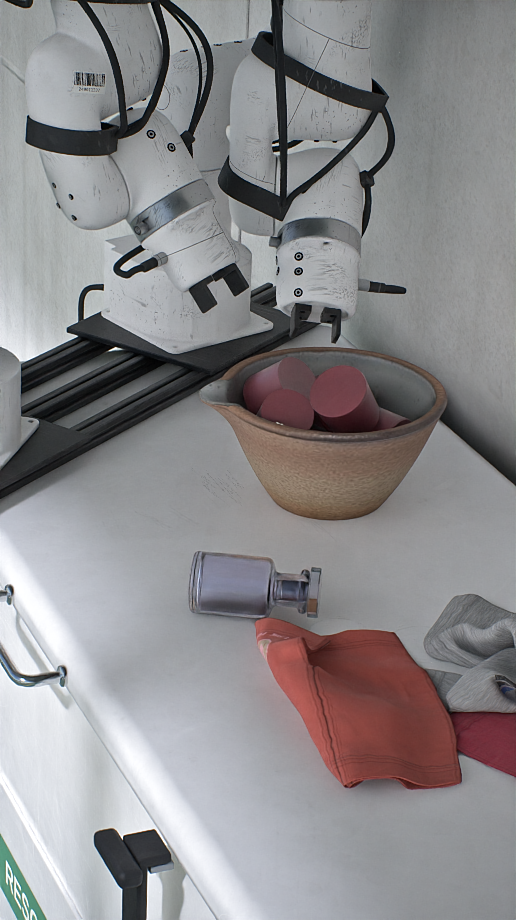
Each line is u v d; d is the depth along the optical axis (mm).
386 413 2017
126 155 1992
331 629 1847
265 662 1795
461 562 1961
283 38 2077
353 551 1971
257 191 2103
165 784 1639
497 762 1673
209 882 1551
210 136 2240
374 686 1763
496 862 1565
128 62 1950
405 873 1549
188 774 1648
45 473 2081
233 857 1558
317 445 1942
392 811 1615
